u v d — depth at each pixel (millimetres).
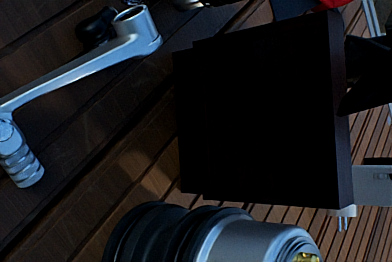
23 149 222
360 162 666
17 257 239
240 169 283
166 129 333
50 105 256
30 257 242
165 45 336
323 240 548
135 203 305
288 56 256
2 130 207
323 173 246
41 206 251
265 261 222
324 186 246
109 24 274
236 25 419
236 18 429
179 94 339
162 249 267
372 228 709
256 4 450
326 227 561
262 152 271
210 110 297
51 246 253
